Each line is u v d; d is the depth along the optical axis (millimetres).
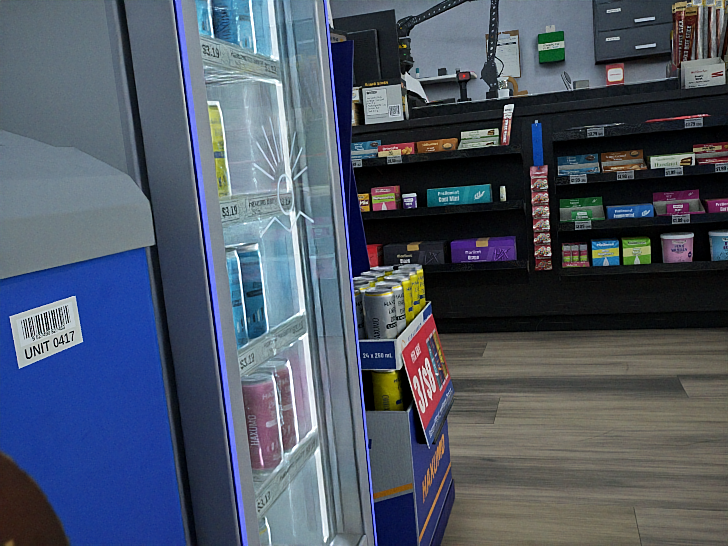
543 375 2388
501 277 2941
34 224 450
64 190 493
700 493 1492
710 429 1817
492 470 1694
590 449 1762
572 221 2710
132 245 551
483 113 2839
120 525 527
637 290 2804
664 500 1477
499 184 2880
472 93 5008
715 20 2870
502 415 2051
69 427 479
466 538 1399
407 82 3440
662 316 2841
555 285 2889
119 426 532
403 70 3506
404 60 3468
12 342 433
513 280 2929
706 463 1628
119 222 536
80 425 490
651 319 2855
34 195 463
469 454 1799
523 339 2883
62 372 475
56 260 468
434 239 2993
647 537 1343
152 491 569
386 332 1197
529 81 4888
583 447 1778
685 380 2208
